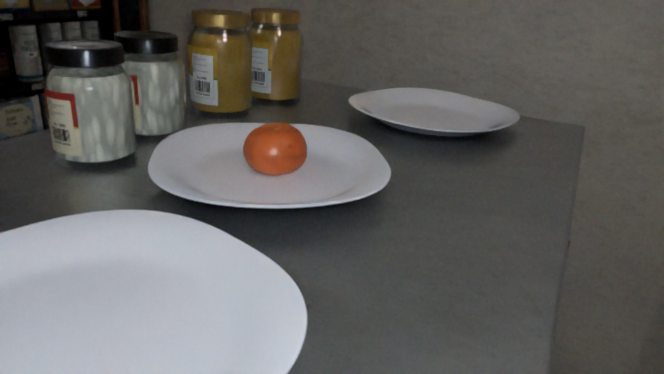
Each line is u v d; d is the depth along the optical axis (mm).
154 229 296
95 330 231
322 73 850
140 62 457
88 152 405
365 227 351
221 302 254
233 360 213
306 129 495
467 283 295
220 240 287
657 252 705
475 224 366
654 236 700
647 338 749
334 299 272
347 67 826
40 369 207
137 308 247
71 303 248
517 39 697
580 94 684
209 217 350
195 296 259
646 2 619
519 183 447
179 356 219
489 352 241
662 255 703
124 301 252
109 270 275
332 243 328
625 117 669
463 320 262
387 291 282
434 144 535
